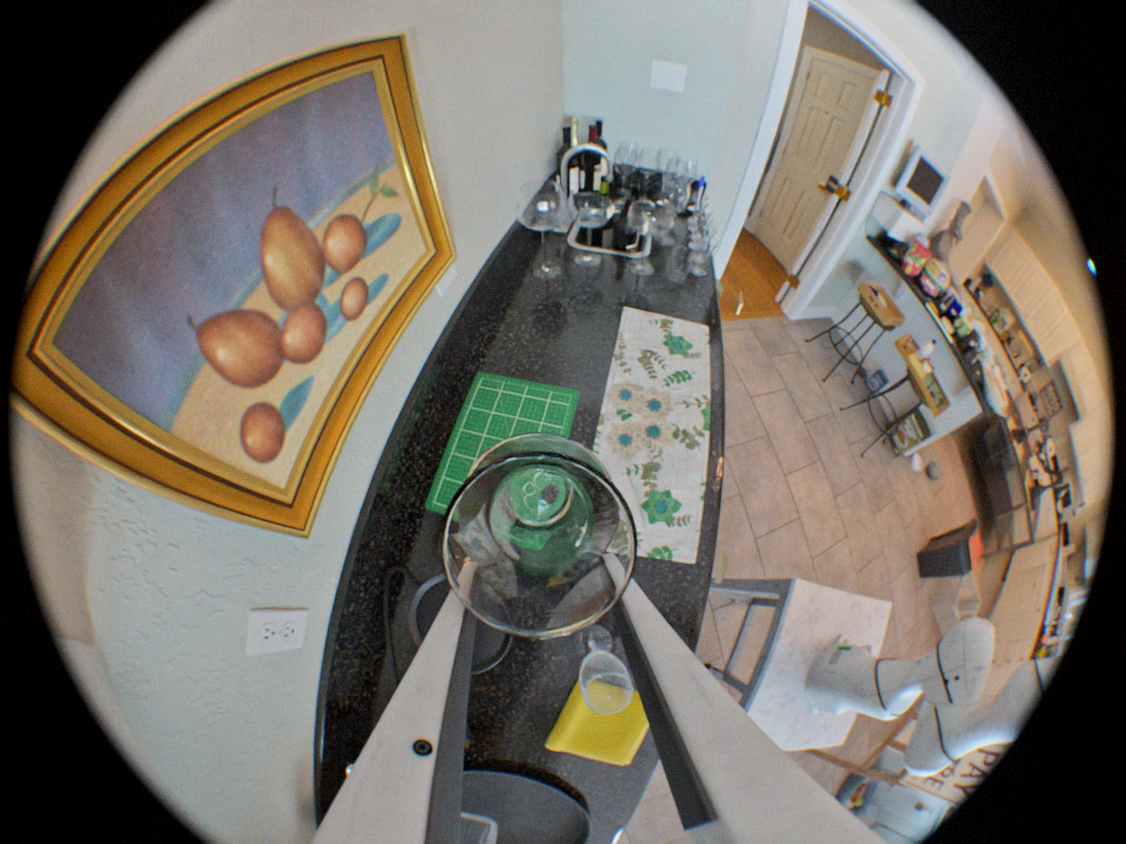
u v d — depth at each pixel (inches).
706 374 25.25
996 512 33.76
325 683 11.69
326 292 10.41
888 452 57.60
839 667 12.39
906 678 6.23
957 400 35.47
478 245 24.35
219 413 6.56
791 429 61.60
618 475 21.75
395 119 8.73
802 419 62.70
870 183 31.84
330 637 13.23
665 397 24.33
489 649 16.31
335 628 13.54
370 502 17.15
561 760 12.97
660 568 18.95
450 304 23.03
